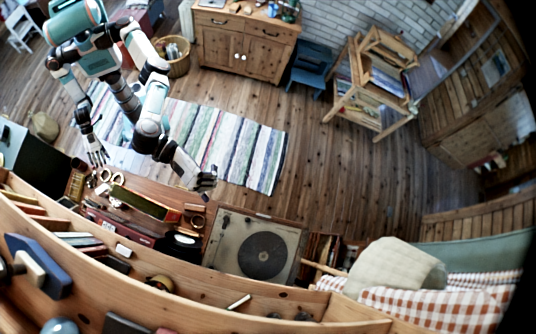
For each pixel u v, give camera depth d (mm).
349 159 1819
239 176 1813
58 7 630
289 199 1740
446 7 565
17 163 762
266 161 1843
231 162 1852
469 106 950
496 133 660
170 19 2459
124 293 262
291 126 1940
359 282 448
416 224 1541
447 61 2388
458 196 1540
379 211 1641
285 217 1699
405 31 1065
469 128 1013
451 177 1643
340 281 564
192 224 986
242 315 256
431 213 1548
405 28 1040
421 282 261
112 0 2747
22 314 231
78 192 1033
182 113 2009
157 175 1845
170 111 2020
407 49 1022
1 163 719
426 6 719
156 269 523
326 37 1618
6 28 2999
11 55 2616
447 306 122
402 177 1722
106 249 530
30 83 2303
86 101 1044
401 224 1569
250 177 1807
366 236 1581
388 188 1702
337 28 1466
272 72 1872
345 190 1732
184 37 2135
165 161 534
